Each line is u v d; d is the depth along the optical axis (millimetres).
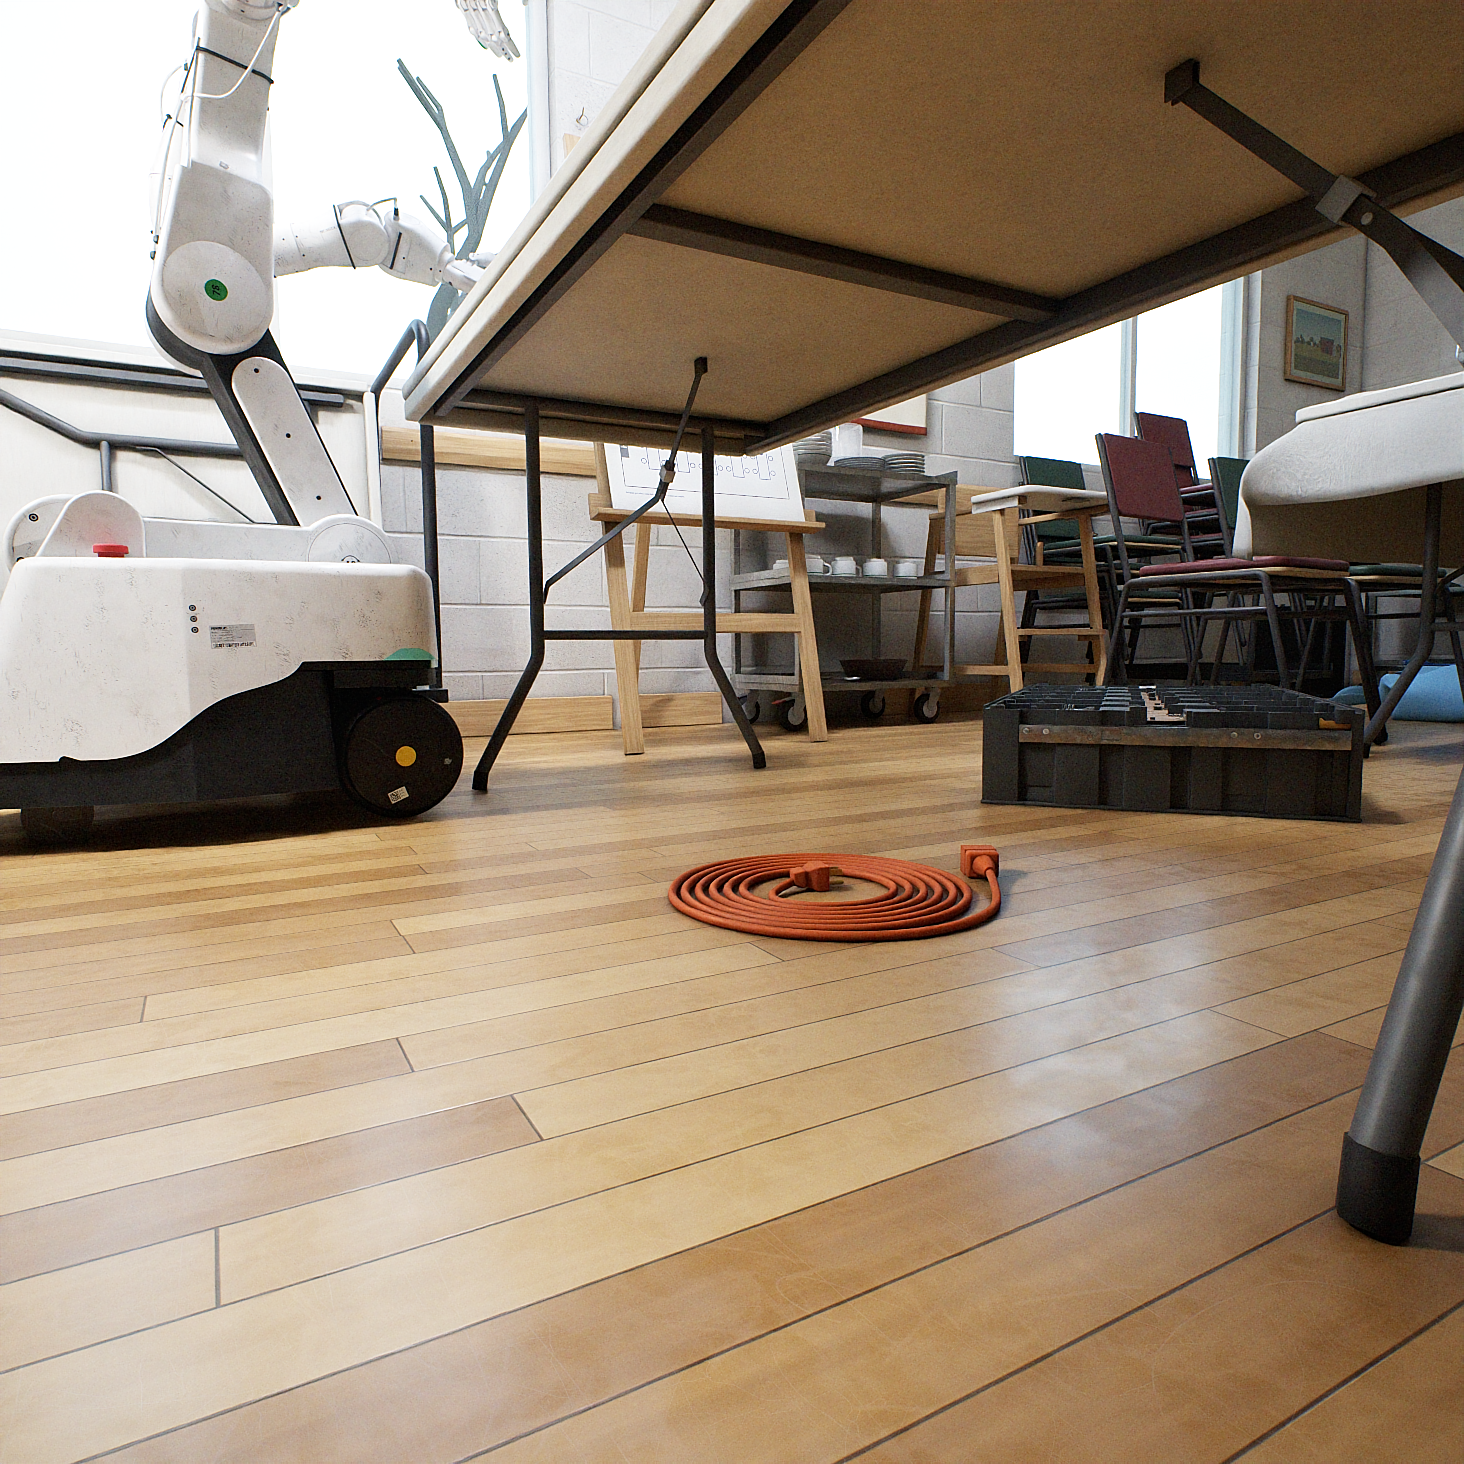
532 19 2835
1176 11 695
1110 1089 523
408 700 1398
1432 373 4660
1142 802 1405
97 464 2118
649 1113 501
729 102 745
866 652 3505
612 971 726
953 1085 530
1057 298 1262
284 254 1628
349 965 747
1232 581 2457
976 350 1406
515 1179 440
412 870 1074
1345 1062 554
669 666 3120
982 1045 583
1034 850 1144
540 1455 288
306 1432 298
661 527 3074
